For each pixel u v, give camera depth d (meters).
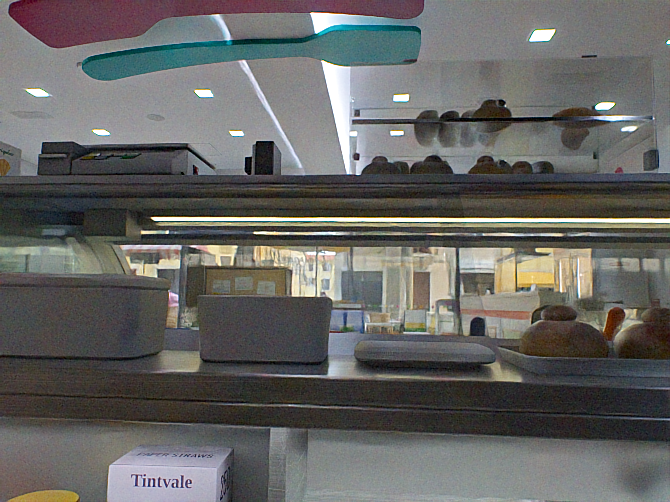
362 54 4.176
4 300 0.642
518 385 0.512
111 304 0.633
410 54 4.138
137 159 1.222
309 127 6.065
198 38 4.396
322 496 0.748
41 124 6.633
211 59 4.264
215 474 0.654
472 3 3.663
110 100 5.795
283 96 5.170
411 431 0.517
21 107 6.056
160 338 0.718
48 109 6.104
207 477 0.654
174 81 5.264
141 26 3.722
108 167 1.225
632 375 0.563
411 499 0.743
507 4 3.668
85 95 5.666
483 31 4.033
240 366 0.593
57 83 5.364
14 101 5.875
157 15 3.603
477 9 3.736
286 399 0.530
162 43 4.492
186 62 4.288
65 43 3.813
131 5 3.468
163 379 0.544
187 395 0.540
